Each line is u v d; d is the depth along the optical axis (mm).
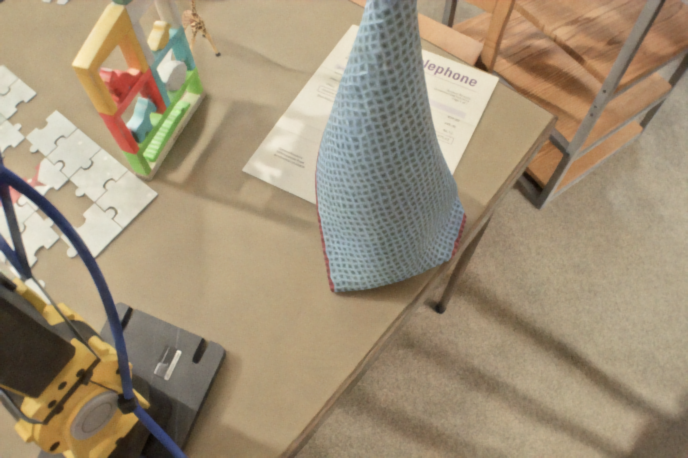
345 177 421
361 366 487
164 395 443
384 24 314
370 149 388
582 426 1110
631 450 1076
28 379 246
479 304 1256
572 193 1403
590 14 1070
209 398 471
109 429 352
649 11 780
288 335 499
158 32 513
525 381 1164
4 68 683
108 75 461
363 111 366
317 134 611
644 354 1183
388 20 312
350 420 1132
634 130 1430
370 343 495
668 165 1450
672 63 1662
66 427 299
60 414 285
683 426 1094
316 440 1112
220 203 569
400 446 1104
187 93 633
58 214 259
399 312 509
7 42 715
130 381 330
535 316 1238
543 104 1224
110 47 442
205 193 575
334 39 689
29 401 286
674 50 1022
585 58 1000
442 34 1063
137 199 570
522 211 1376
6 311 210
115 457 372
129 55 487
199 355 490
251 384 477
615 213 1372
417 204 442
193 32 628
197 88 620
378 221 443
